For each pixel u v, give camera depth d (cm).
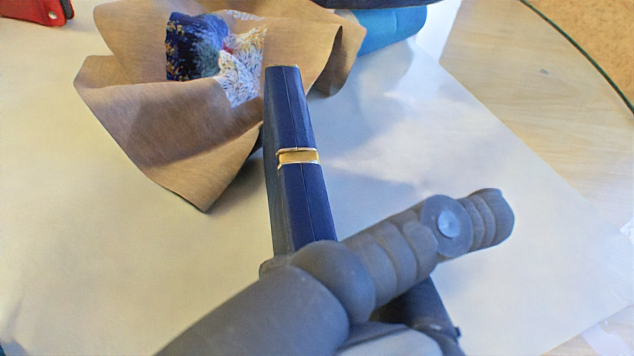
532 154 41.1
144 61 38.1
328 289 9.4
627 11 65.6
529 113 46.6
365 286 9.8
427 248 10.9
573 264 33.2
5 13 47.2
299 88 29.6
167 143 36.1
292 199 23.1
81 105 39.7
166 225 32.0
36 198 32.5
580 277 32.5
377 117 42.6
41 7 45.6
